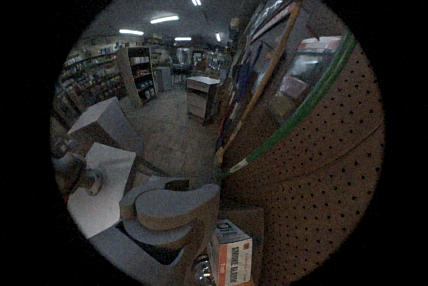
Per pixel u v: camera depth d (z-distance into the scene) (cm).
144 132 114.3
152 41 224.8
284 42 11.7
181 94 238.8
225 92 169.8
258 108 38.7
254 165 31.6
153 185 6.1
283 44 12.4
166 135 124.5
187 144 124.4
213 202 6.7
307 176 9.6
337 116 5.2
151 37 201.2
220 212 15.5
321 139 8.5
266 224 12.7
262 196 20.3
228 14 77.9
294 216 7.7
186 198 5.6
